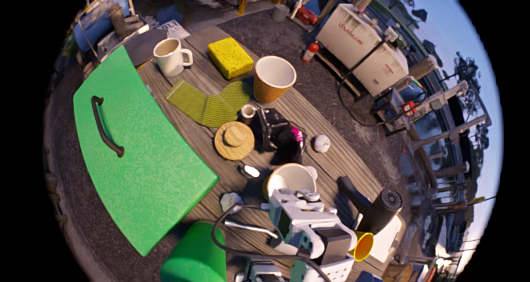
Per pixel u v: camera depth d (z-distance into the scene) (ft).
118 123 0.516
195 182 0.588
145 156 0.539
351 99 5.916
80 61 1.790
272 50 5.378
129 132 0.533
